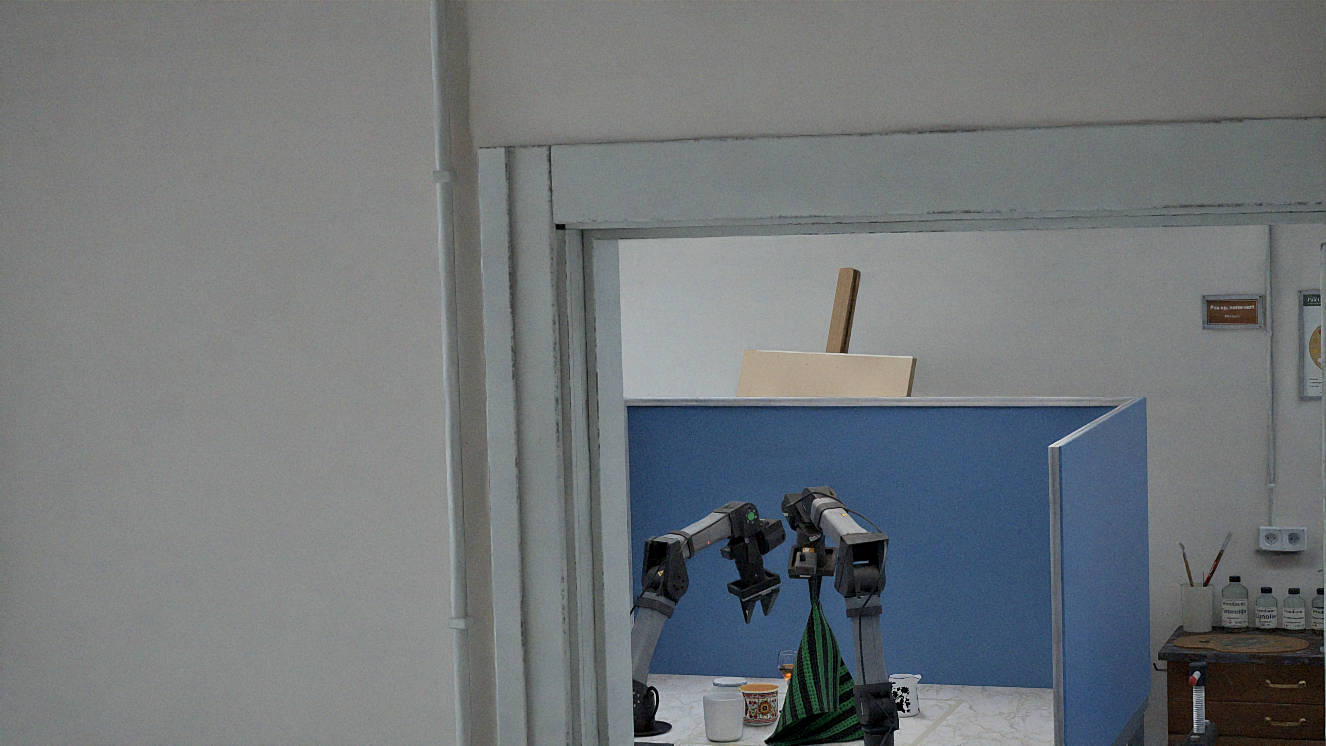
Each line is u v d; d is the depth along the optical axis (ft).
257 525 8.656
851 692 18.164
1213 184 7.466
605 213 8.103
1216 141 7.454
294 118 8.490
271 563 8.650
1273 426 24.463
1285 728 23.273
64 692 8.964
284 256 8.543
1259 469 24.538
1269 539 24.479
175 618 8.791
